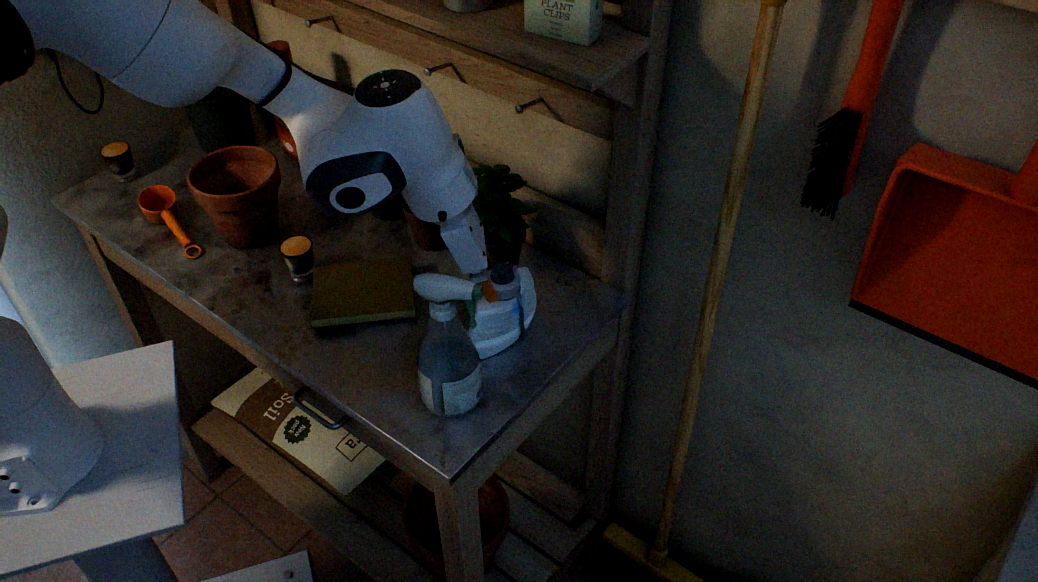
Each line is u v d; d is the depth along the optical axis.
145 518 1.063
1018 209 0.811
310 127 0.947
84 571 1.266
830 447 1.240
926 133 0.883
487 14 1.029
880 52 0.826
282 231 1.389
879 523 1.264
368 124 0.888
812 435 1.250
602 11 0.964
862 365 1.114
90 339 1.734
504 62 1.193
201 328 1.966
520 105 1.129
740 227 1.114
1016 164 0.843
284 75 0.928
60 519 1.065
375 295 1.231
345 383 1.148
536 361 1.169
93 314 1.713
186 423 1.900
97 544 1.038
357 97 0.891
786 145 0.999
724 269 1.095
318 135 0.930
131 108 1.582
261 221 1.321
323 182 0.907
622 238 1.202
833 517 1.324
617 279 1.259
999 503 1.097
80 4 0.705
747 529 1.490
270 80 0.929
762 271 1.133
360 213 0.939
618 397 1.464
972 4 0.786
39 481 1.069
